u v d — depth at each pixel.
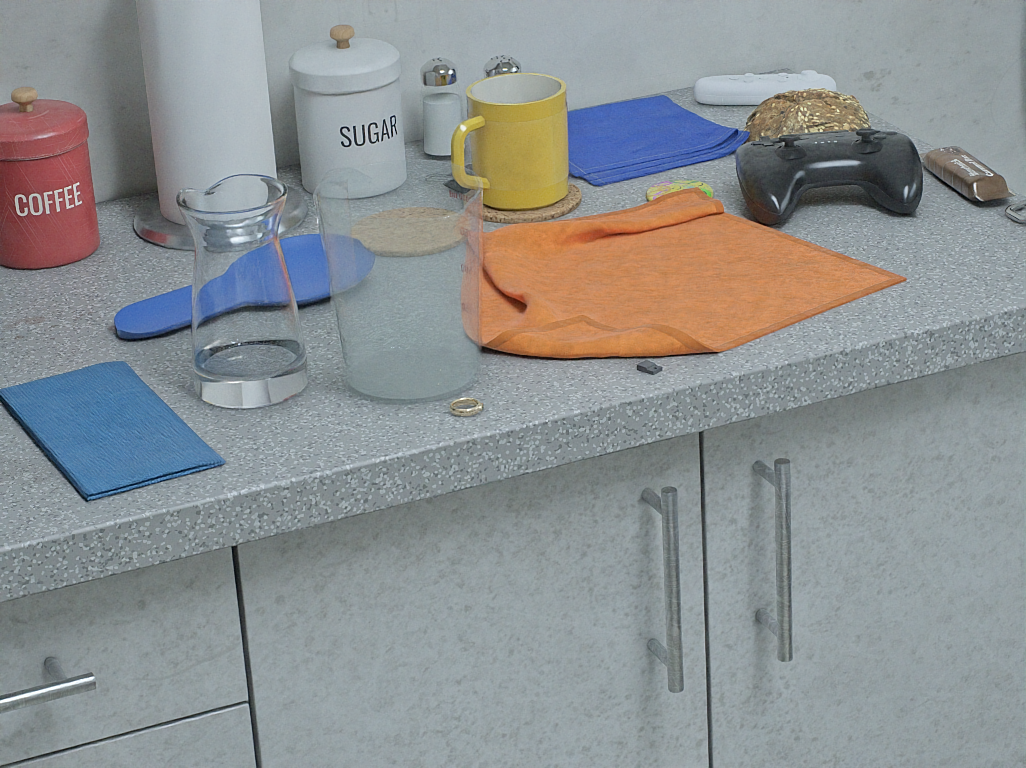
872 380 1.965
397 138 2.285
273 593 1.871
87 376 1.955
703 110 2.443
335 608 1.896
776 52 2.537
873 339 1.955
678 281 2.070
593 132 2.391
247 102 2.177
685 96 2.482
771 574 2.045
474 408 1.872
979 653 2.161
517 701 1.991
